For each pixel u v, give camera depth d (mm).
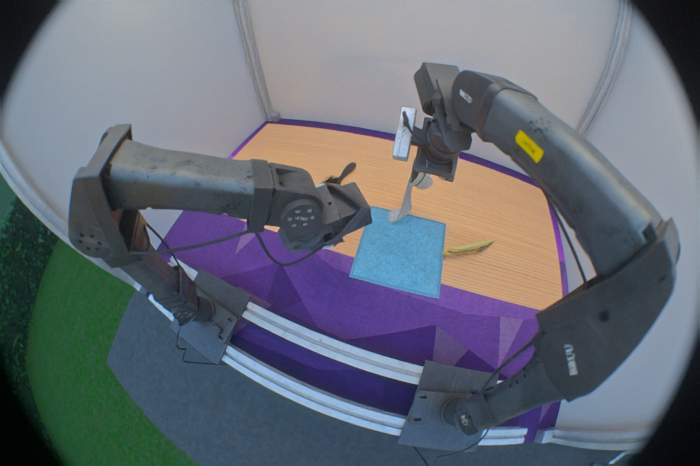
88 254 130
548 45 303
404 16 450
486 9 324
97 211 108
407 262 545
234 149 857
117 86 283
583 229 83
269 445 853
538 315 111
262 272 551
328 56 653
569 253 492
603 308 56
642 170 174
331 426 938
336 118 892
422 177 450
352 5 461
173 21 320
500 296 477
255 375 378
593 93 306
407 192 539
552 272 491
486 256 541
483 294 485
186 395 977
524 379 129
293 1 477
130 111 362
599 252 70
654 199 137
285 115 960
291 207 228
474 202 645
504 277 503
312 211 245
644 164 162
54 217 198
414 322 468
